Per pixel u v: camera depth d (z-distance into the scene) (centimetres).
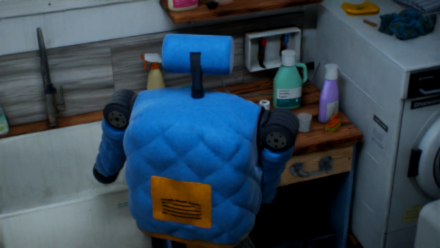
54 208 251.9
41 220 252.7
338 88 308.7
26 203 306.8
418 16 285.3
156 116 199.1
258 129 203.3
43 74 287.5
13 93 293.2
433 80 258.6
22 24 281.5
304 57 334.2
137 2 293.2
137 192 208.1
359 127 295.9
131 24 297.0
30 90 295.1
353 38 287.2
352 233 321.2
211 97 206.7
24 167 299.3
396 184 280.8
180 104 203.1
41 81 294.8
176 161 198.2
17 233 252.1
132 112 207.9
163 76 312.8
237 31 314.3
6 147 292.4
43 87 296.3
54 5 280.1
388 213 288.4
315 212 336.0
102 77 303.1
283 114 203.8
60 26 287.2
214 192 199.6
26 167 299.6
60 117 306.0
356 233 317.0
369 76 279.9
